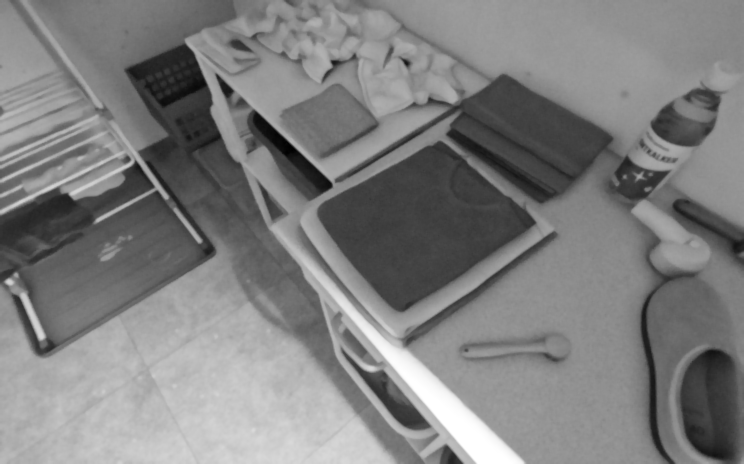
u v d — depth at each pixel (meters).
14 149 1.614
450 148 0.709
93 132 1.765
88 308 1.590
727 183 0.654
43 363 1.479
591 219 0.688
